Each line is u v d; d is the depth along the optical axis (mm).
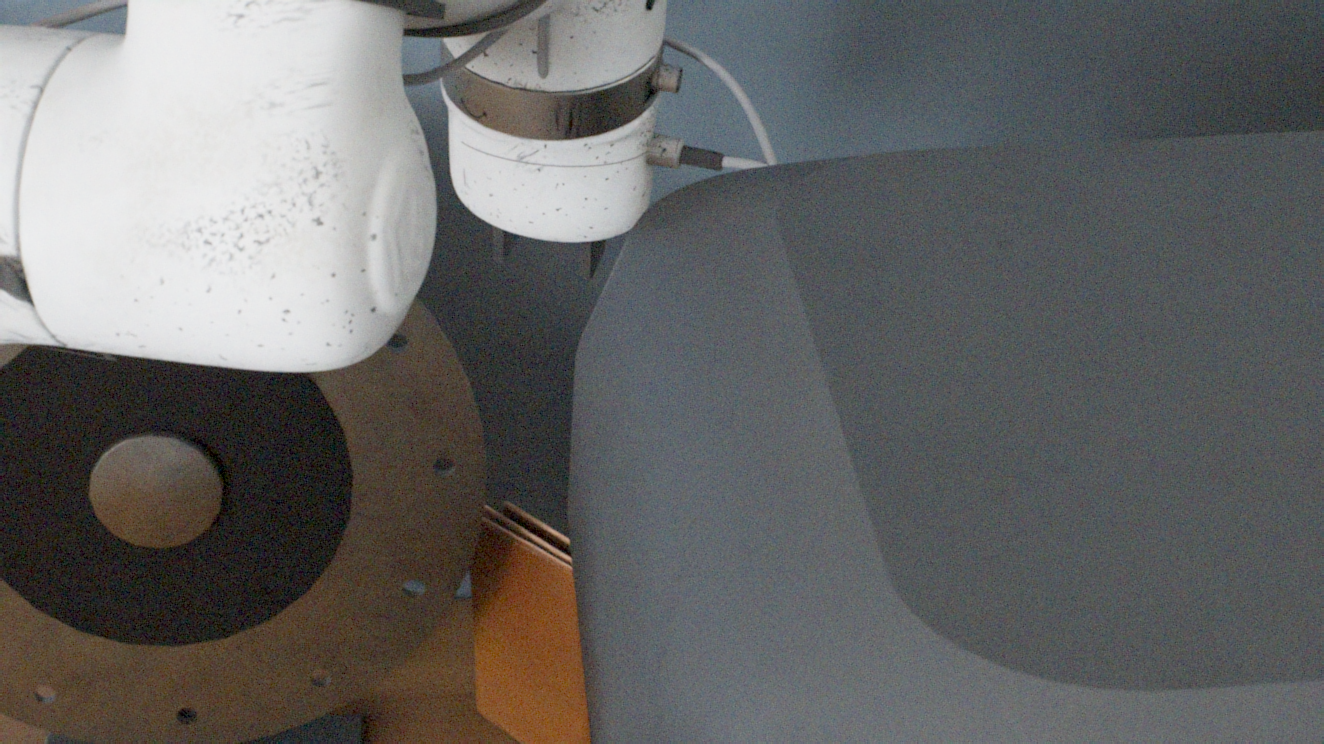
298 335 584
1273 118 1111
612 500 664
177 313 584
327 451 970
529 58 809
